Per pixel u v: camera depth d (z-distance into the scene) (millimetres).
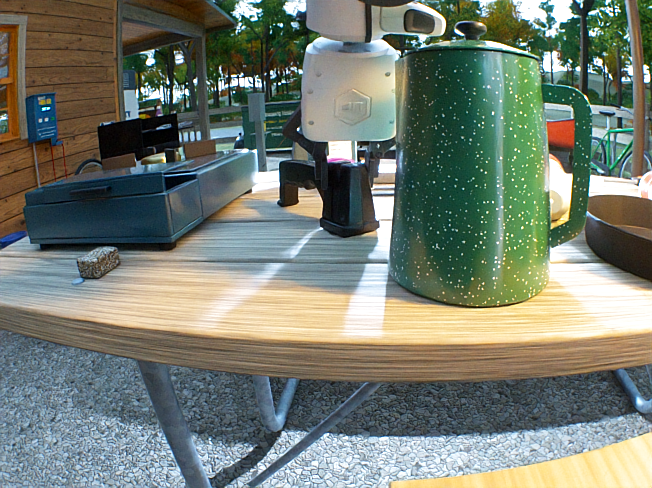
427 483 197
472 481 193
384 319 292
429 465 975
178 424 544
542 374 259
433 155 287
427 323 283
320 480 954
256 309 316
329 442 1093
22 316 322
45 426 1048
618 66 20921
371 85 375
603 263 357
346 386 1343
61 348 1537
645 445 179
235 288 354
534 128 267
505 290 290
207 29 6577
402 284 334
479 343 257
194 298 337
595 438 933
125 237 455
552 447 949
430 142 287
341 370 279
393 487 197
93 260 376
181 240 495
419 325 281
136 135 2280
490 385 1272
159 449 1039
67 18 2949
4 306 325
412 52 287
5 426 994
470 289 294
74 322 308
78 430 1064
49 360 1437
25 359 1420
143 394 1288
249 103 4776
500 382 1279
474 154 270
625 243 318
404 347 265
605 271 338
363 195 467
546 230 297
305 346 276
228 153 671
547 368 257
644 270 306
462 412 1165
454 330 271
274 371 288
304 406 1252
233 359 289
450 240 292
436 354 264
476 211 279
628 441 188
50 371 1361
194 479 583
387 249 428
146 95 47751
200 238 498
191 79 25845
